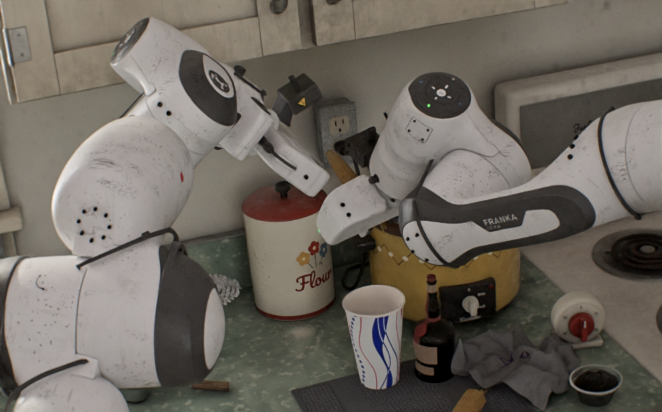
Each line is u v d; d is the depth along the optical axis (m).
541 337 1.833
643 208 1.183
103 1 1.501
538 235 1.238
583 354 1.778
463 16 1.659
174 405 1.749
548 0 1.691
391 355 1.714
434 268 1.816
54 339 0.953
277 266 1.902
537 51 2.088
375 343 1.695
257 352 1.866
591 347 1.793
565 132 2.069
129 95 1.885
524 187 1.233
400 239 1.819
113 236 0.995
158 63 1.324
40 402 0.913
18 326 0.957
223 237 2.008
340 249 2.091
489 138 1.352
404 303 1.697
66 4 1.487
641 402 1.651
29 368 0.953
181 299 0.958
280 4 1.531
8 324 0.959
